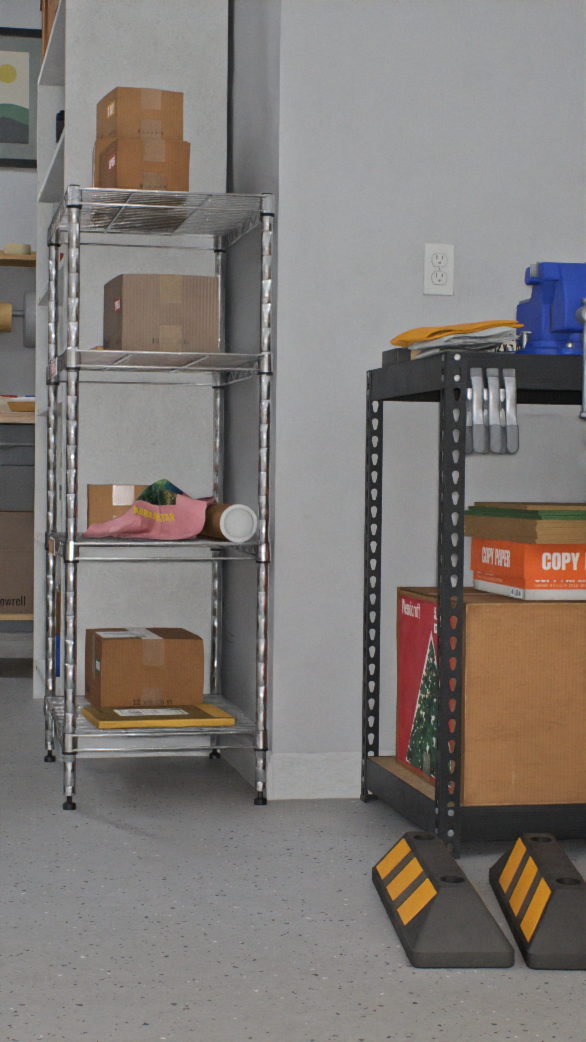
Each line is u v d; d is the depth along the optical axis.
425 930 2.554
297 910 2.862
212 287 3.794
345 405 3.865
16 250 6.510
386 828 3.543
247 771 4.075
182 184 3.784
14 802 3.776
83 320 4.349
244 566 4.212
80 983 2.437
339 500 3.868
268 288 3.747
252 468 4.115
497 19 3.907
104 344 3.985
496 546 3.530
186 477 4.410
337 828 3.537
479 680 3.282
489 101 3.909
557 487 3.966
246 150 4.220
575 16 3.942
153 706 3.999
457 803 3.262
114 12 4.342
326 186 3.842
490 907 2.898
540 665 3.305
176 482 4.406
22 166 6.692
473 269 3.913
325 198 3.843
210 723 3.818
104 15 4.337
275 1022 2.273
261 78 4.032
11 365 6.730
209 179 4.400
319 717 3.874
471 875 3.131
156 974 2.485
